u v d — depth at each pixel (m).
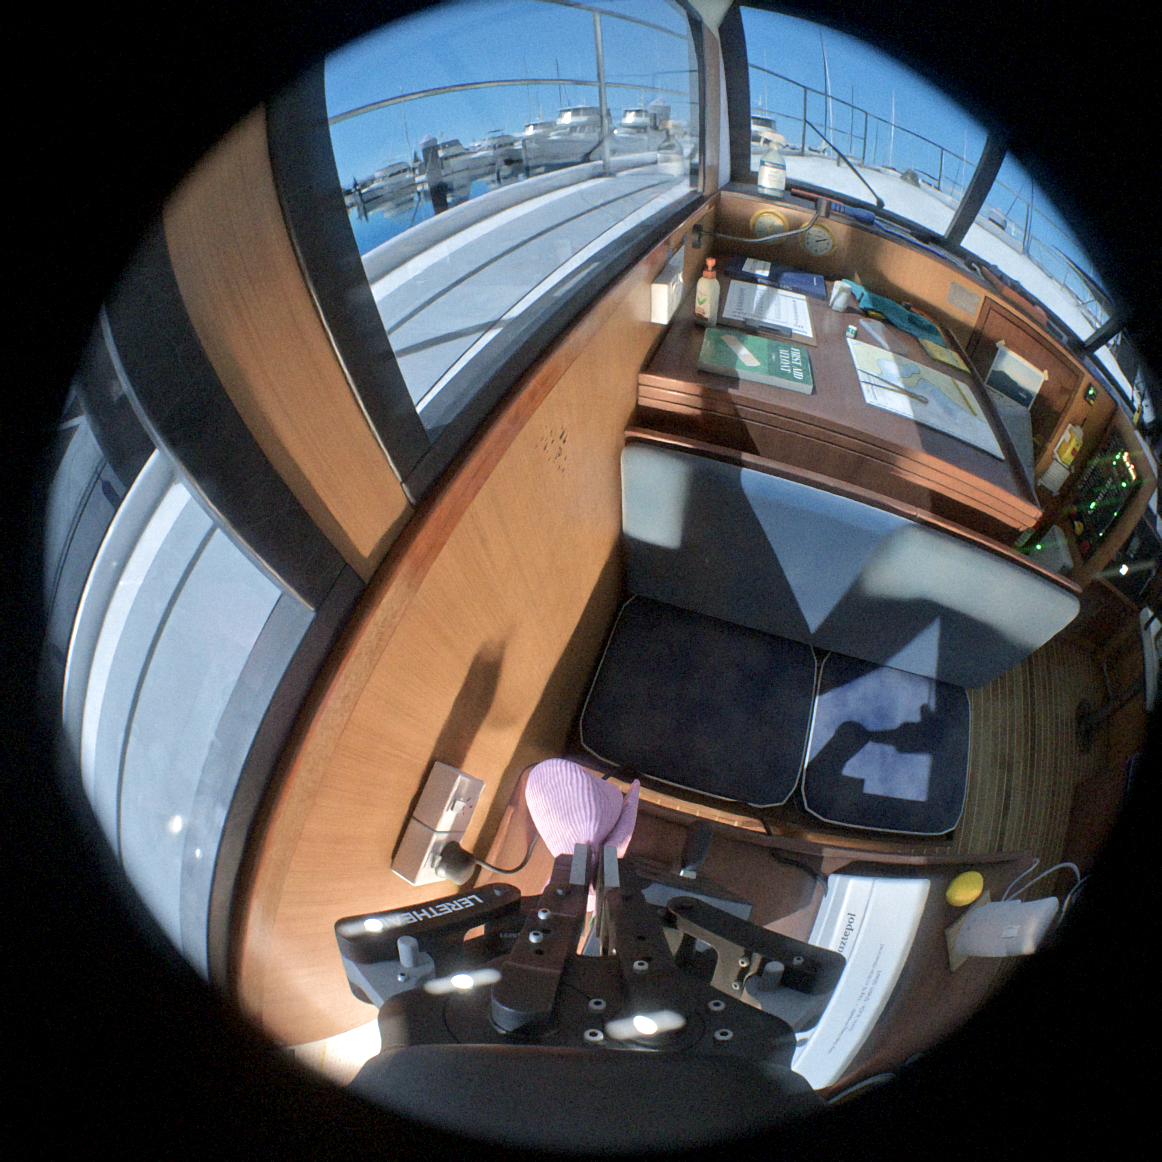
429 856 0.288
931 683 0.827
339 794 0.218
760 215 0.942
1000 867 0.340
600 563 0.756
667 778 0.785
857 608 0.723
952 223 0.820
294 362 0.134
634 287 0.487
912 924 0.302
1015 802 0.890
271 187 0.074
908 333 0.842
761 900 0.418
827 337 0.781
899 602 0.660
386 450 0.207
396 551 0.233
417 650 0.287
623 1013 0.051
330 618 0.193
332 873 0.208
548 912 0.082
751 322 0.781
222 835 0.115
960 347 0.800
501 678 0.452
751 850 0.458
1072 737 0.926
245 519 0.130
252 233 0.081
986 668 0.689
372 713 0.247
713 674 0.897
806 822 0.761
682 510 0.698
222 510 0.117
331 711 0.191
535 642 0.531
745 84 0.661
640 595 1.018
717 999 0.055
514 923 0.091
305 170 0.082
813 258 1.018
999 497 0.512
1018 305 0.704
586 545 0.643
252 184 0.064
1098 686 0.992
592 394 0.497
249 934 0.103
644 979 0.057
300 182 0.084
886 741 0.771
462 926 0.079
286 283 0.111
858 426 0.573
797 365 0.674
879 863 0.416
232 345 0.100
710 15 0.315
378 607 0.218
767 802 0.741
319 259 0.118
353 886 0.231
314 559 0.175
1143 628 0.498
